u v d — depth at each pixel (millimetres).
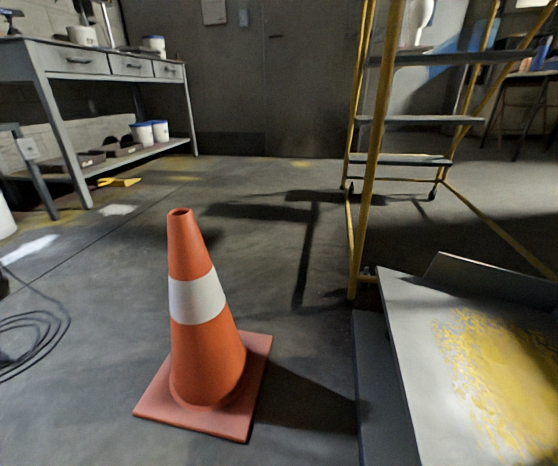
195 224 482
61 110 2078
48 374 691
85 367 706
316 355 724
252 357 707
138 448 543
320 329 802
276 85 2514
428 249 1182
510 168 2294
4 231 1356
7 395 644
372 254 1156
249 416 580
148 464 519
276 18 2274
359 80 1253
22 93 1810
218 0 2332
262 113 2709
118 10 2529
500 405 403
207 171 2407
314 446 540
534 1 3077
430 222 1416
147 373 687
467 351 483
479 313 585
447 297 614
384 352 672
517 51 941
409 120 1281
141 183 2129
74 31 1933
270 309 879
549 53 3312
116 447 545
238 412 587
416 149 3064
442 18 3481
